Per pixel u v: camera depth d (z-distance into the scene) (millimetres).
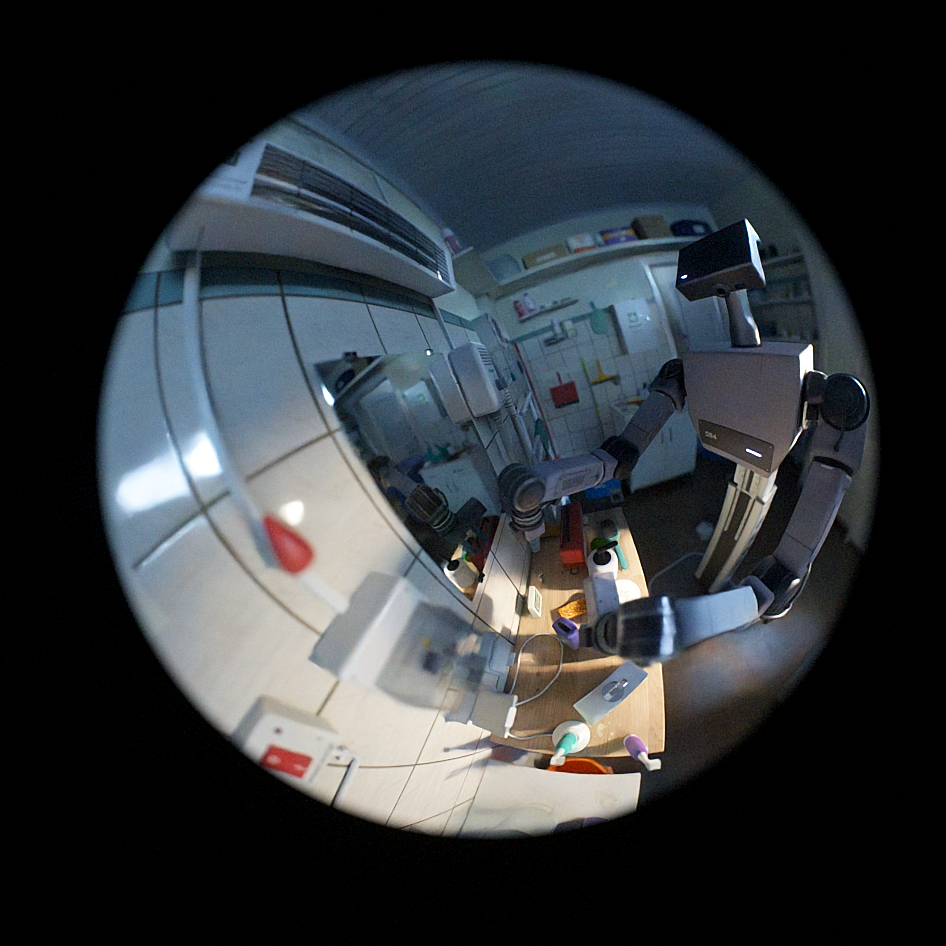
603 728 113
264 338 114
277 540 75
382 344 292
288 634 75
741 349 173
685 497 1248
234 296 68
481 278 788
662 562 942
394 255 212
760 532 539
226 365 79
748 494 302
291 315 142
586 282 1288
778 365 96
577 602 436
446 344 512
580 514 626
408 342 358
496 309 1599
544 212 923
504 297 1529
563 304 1362
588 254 987
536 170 473
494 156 357
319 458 170
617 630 153
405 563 231
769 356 109
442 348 485
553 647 350
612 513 686
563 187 624
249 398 104
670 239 663
